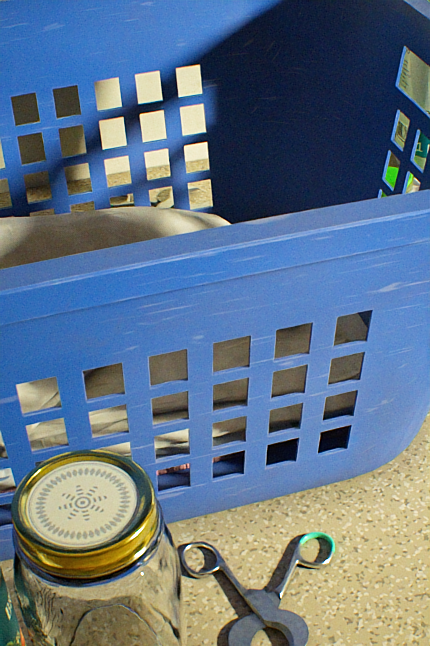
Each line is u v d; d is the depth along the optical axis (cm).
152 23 75.7
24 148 94.1
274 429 64.2
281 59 79.2
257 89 80.5
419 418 63.5
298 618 55.2
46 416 50.7
